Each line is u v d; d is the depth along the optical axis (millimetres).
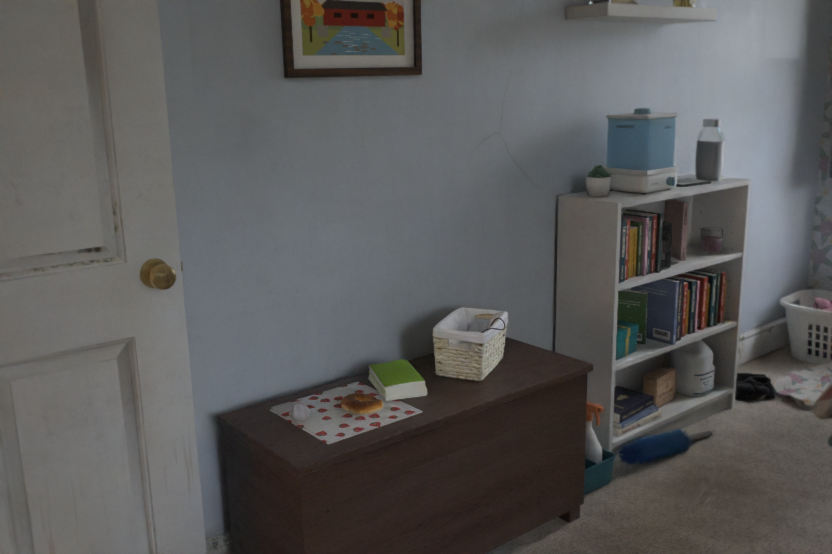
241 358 2178
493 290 2733
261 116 2095
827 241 4035
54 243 1637
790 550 2346
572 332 2876
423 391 2198
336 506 1911
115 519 1815
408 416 2070
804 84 3789
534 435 2320
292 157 2171
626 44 2947
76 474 1745
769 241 3832
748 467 2839
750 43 3449
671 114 2807
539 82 2703
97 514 1789
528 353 2518
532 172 2754
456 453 2133
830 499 2618
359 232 2349
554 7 2687
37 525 1715
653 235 2842
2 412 1644
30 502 1698
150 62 1685
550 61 2718
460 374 2311
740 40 3398
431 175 2481
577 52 2793
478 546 2250
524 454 2307
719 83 3356
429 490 2094
